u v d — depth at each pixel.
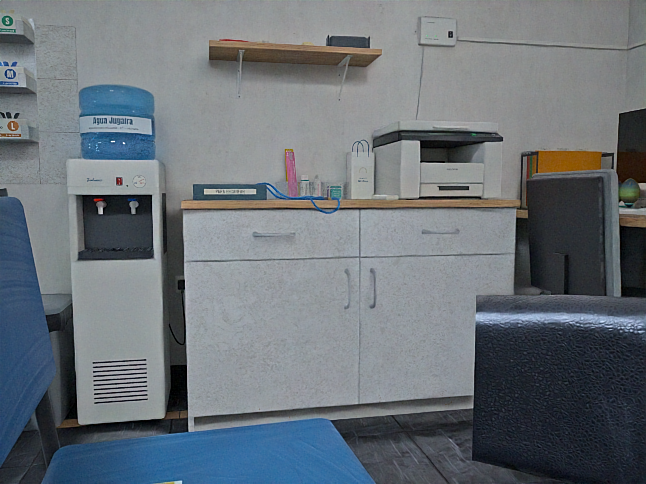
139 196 2.052
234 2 2.274
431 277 2.031
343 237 1.951
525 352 0.267
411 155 2.041
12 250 0.645
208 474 0.690
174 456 0.738
